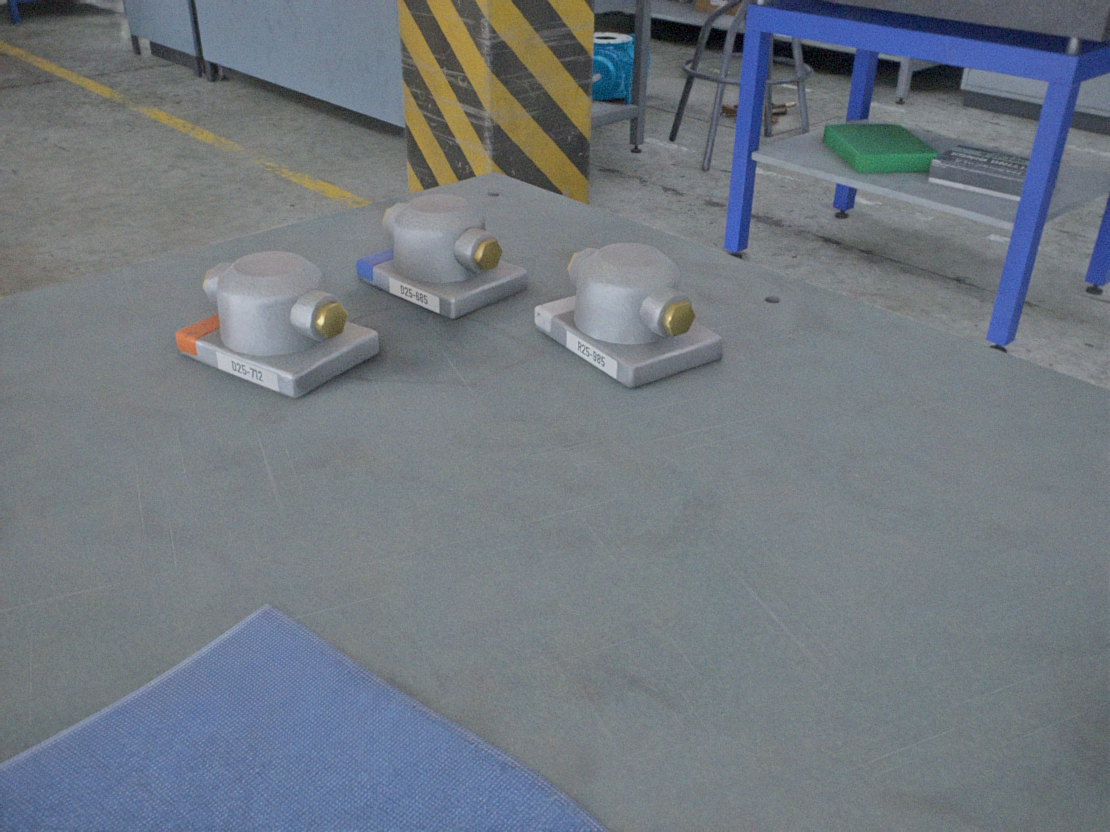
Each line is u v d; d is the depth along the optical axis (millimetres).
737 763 368
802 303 713
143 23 5262
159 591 445
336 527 486
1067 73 2183
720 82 3653
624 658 413
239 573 456
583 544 476
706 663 411
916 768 367
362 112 4057
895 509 503
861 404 592
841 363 636
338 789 355
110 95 4680
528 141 2928
